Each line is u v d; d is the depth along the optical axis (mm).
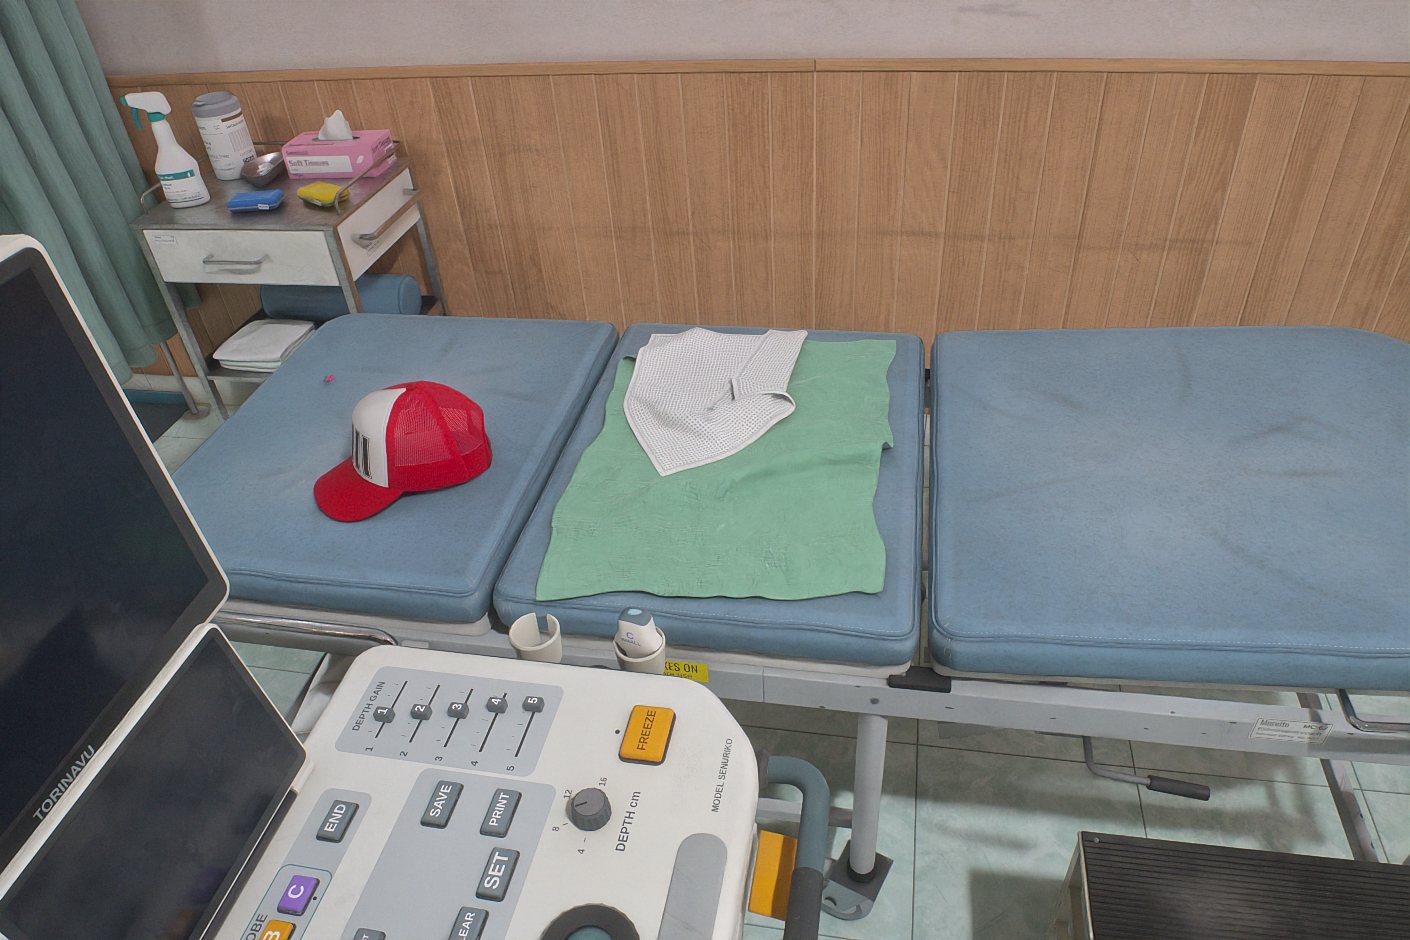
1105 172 2048
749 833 775
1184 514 1192
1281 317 2171
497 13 2084
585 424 1485
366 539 1296
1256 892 1146
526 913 720
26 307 642
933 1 1912
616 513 1299
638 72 2098
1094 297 2228
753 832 845
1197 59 1879
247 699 758
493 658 929
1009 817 1687
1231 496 1205
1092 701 1123
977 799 1720
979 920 1543
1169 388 1413
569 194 2315
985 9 1903
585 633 1202
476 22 2104
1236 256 2105
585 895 729
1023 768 1765
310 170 2194
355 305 2092
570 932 698
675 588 1174
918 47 1971
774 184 2204
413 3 2102
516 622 972
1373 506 1163
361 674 921
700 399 1508
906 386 1516
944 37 1950
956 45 1955
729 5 1988
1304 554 1115
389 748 849
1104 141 2009
